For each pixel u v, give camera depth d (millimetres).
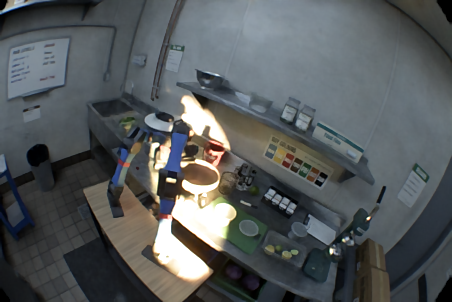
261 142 1369
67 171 1774
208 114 1563
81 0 809
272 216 1109
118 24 1549
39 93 1075
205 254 1353
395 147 782
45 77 1059
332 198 1150
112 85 2028
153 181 1080
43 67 969
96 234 1307
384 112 789
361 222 575
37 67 888
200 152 1577
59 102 1403
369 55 736
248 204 1139
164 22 1547
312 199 1229
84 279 831
